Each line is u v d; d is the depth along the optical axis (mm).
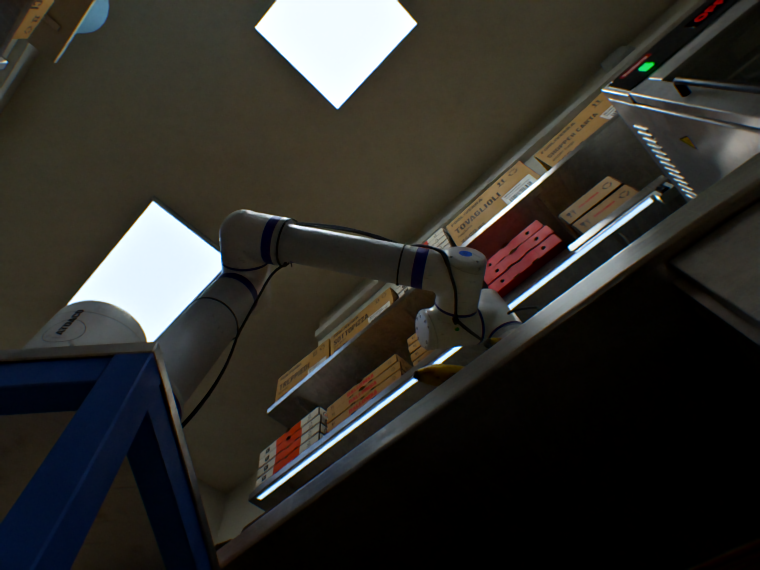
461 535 778
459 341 1083
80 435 317
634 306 582
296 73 2370
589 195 1268
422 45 2320
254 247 1153
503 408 655
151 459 408
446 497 736
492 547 792
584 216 1233
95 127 2475
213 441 3500
